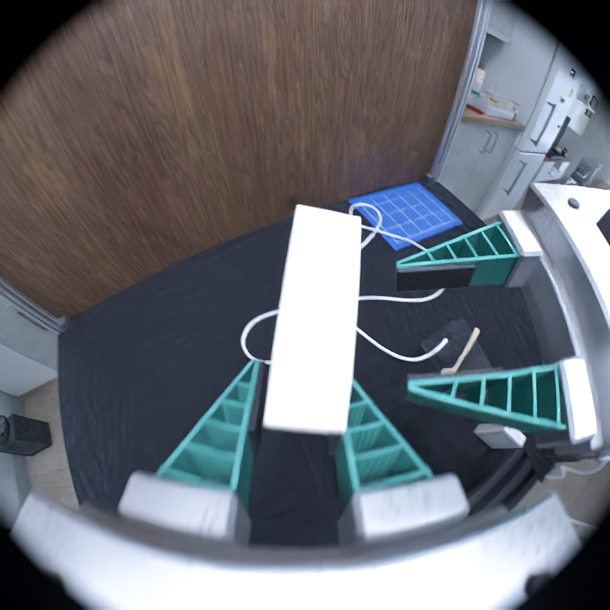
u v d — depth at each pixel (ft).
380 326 1.618
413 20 0.878
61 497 2.469
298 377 0.182
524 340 1.503
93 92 0.672
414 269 0.289
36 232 1.012
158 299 1.771
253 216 1.962
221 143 1.325
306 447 1.270
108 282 1.695
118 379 1.457
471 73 1.270
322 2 0.719
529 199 0.244
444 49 1.114
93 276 1.563
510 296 1.702
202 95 1.012
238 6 0.635
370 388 1.423
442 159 2.173
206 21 0.653
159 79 0.819
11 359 2.341
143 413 1.351
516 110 2.703
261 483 1.170
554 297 0.205
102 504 1.007
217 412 0.226
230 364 1.519
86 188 1.060
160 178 1.309
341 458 0.201
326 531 1.022
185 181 1.421
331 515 1.070
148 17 0.501
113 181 1.140
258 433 0.232
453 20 0.860
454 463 1.154
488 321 1.601
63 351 1.551
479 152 3.313
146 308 1.735
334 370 0.187
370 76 1.257
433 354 1.488
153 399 1.399
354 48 1.041
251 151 1.470
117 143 0.978
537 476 0.952
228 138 1.317
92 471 1.115
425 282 0.303
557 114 2.526
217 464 0.184
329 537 1.002
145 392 1.420
